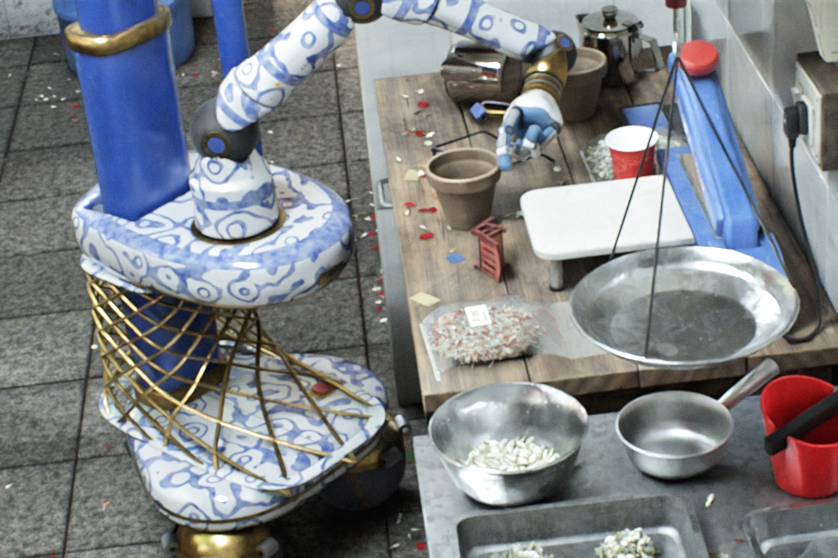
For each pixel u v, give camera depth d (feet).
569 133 10.277
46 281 14.411
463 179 9.521
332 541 11.264
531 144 9.301
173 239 10.174
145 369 11.050
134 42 10.066
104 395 11.212
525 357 8.342
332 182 15.443
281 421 10.895
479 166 9.480
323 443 10.671
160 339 10.898
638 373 8.213
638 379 8.235
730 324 7.234
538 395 7.752
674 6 6.569
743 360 8.187
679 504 7.215
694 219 8.799
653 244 8.656
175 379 11.056
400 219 9.578
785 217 9.255
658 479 7.571
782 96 9.017
